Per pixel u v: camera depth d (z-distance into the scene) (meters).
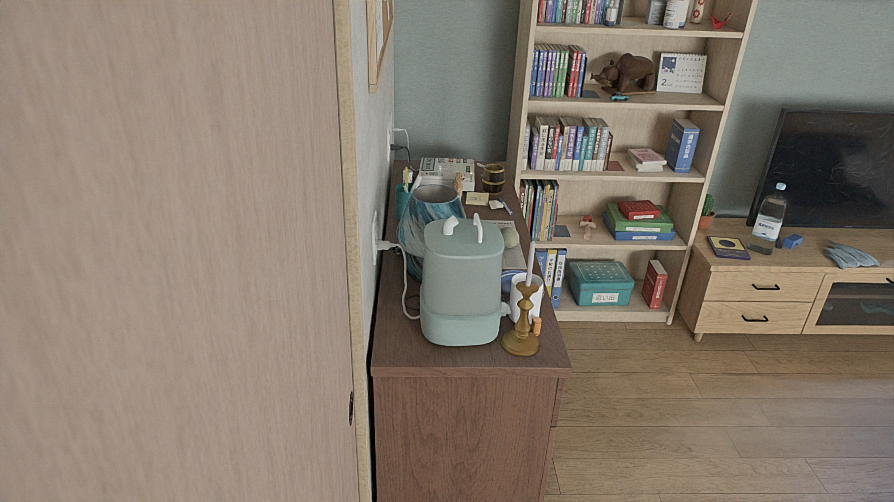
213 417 0.390
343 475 1.103
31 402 0.205
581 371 2.540
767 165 2.499
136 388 0.282
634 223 2.620
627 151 2.716
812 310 2.595
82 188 0.234
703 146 2.503
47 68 0.211
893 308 2.785
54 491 0.218
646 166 2.514
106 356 0.254
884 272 2.503
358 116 1.107
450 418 1.423
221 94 0.396
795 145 2.457
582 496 2.001
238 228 0.438
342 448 1.083
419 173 2.168
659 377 2.523
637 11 2.422
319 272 0.802
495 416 1.424
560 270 2.708
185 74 0.335
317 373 0.797
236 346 0.437
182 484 0.339
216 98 0.387
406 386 1.370
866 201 2.593
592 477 2.069
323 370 0.849
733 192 2.852
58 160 0.218
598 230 2.743
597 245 2.627
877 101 2.652
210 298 0.381
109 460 0.258
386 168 2.075
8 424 0.193
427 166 2.208
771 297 2.555
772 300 2.563
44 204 0.210
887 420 2.348
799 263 2.502
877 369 2.612
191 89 0.344
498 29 2.459
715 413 2.352
